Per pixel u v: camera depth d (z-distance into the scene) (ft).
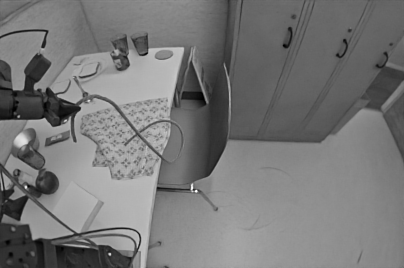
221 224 3.724
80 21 3.256
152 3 3.267
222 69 2.500
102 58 3.130
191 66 4.697
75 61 3.167
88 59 3.158
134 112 2.315
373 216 3.504
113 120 2.250
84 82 2.742
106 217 1.596
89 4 3.143
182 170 2.875
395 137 4.743
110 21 3.565
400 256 2.777
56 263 0.559
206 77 4.706
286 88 3.241
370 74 2.629
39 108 0.893
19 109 0.779
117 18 3.517
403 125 4.378
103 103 2.439
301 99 3.436
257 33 2.398
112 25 3.658
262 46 2.572
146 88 2.578
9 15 1.550
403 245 2.914
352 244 3.209
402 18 1.611
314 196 3.967
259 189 4.139
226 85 2.237
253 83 3.221
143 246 1.462
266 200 3.986
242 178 4.303
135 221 1.588
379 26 1.853
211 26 3.714
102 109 2.364
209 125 3.045
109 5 3.228
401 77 7.177
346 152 4.605
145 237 1.509
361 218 3.526
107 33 3.828
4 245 0.341
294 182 4.196
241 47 2.627
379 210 3.565
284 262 3.193
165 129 2.161
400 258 2.749
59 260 0.602
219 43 4.075
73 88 2.674
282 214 3.785
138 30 3.813
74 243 0.740
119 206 1.664
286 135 4.544
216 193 4.114
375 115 5.433
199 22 3.645
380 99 5.957
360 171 4.246
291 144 4.797
